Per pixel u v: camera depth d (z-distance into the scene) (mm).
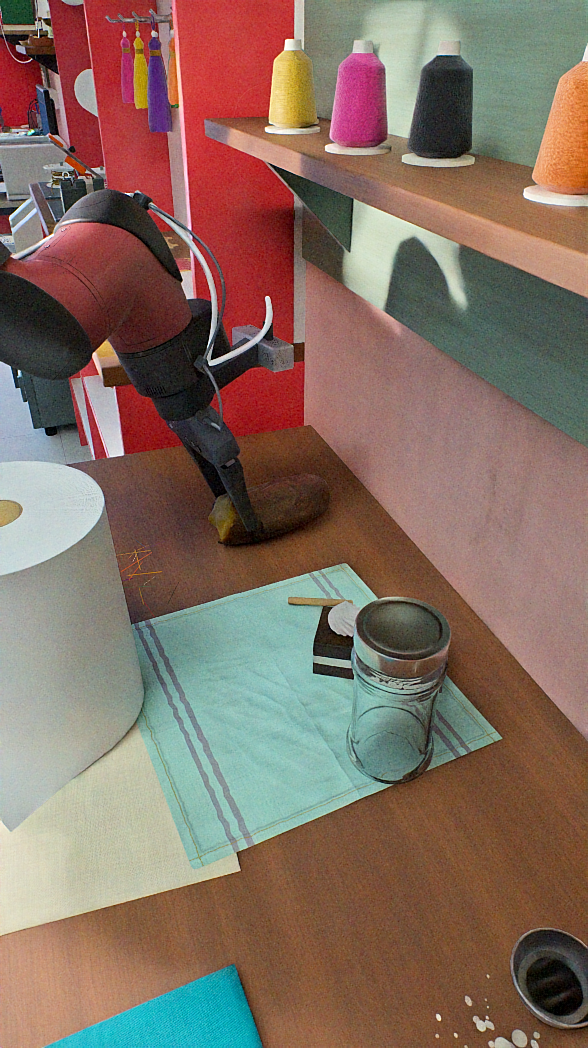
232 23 841
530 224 364
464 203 409
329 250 894
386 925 492
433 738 623
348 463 1017
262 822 556
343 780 586
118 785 583
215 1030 434
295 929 490
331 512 920
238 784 584
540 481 617
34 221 2460
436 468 783
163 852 536
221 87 872
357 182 502
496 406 657
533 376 571
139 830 550
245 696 662
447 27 589
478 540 730
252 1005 452
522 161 536
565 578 611
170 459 1034
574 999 454
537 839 546
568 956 474
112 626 575
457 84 504
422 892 512
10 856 533
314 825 555
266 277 1014
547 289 537
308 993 457
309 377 1097
